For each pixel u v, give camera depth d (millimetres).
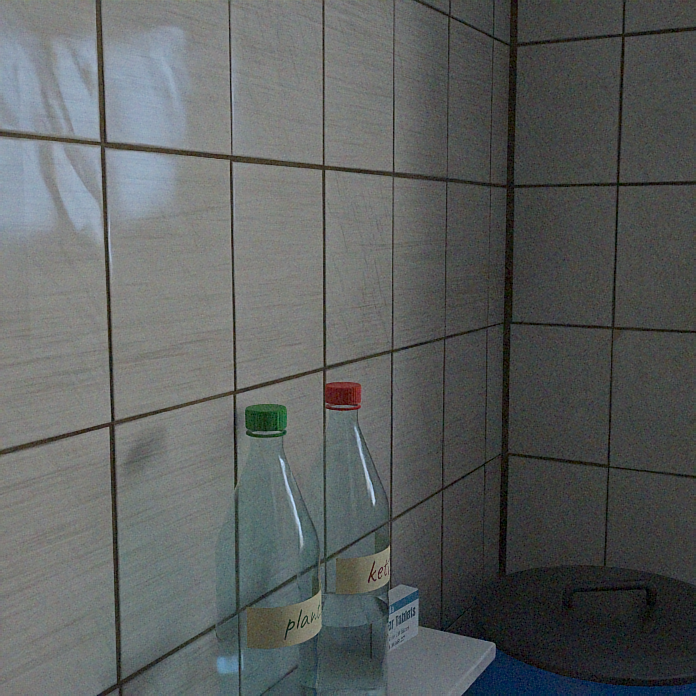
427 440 1228
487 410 1415
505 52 1389
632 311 1363
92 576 704
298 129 913
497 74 1366
